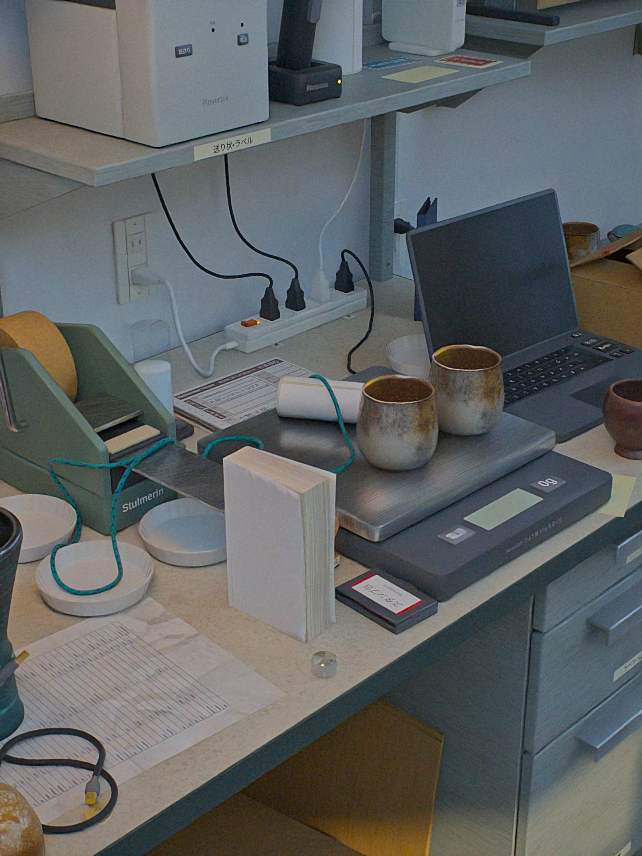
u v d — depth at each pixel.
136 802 1.197
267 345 2.106
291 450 1.659
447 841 1.952
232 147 1.659
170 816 1.195
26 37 1.768
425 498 1.552
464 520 1.557
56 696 1.330
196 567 1.540
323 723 1.322
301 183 2.216
